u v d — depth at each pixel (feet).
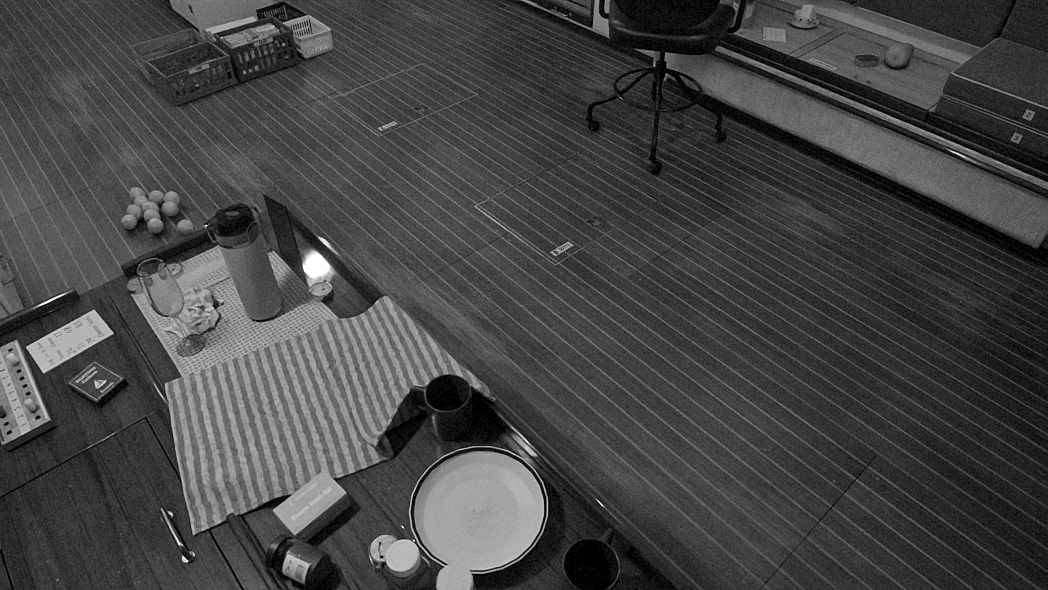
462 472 3.778
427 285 8.417
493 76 12.345
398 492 3.729
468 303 8.184
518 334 7.815
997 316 7.913
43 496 3.715
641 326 7.880
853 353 7.541
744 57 10.561
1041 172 8.142
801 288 8.297
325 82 12.279
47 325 4.664
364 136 10.928
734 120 11.153
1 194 9.952
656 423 6.915
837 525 6.086
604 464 6.583
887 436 6.753
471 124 11.147
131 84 12.385
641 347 7.650
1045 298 8.096
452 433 3.908
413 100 11.751
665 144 10.648
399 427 4.036
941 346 7.593
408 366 4.340
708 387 7.234
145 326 4.648
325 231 9.202
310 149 10.677
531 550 3.483
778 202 9.546
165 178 10.170
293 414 4.093
